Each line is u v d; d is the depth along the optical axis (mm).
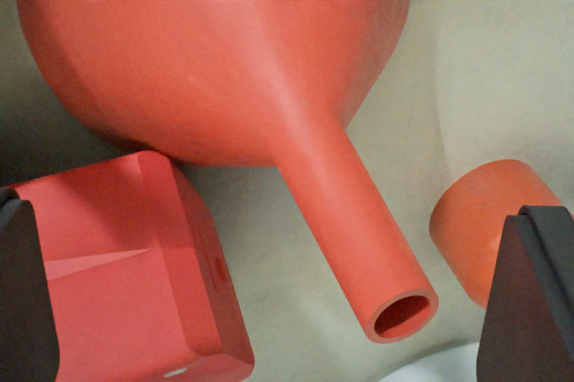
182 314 148
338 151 124
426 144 243
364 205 114
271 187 227
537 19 226
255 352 280
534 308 78
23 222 84
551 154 274
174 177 168
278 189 228
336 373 314
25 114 177
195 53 135
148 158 164
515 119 253
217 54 134
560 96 255
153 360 143
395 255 106
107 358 141
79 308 145
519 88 243
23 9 153
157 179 163
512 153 264
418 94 226
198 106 139
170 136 153
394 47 192
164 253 153
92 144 190
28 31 155
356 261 107
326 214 115
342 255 109
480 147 255
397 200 255
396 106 226
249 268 247
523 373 81
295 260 254
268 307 265
